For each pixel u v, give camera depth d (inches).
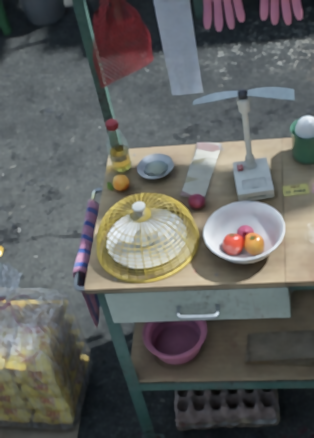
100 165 132.12
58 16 162.70
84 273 86.36
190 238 75.92
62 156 135.11
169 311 77.41
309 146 80.69
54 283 116.47
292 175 81.76
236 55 146.42
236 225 77.29
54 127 140.63
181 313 77.47
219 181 82.82
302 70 140.52
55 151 136.26
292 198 79.62
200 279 74.53
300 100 135.25
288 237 76.31
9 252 122.03
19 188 131.39
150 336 88.29
